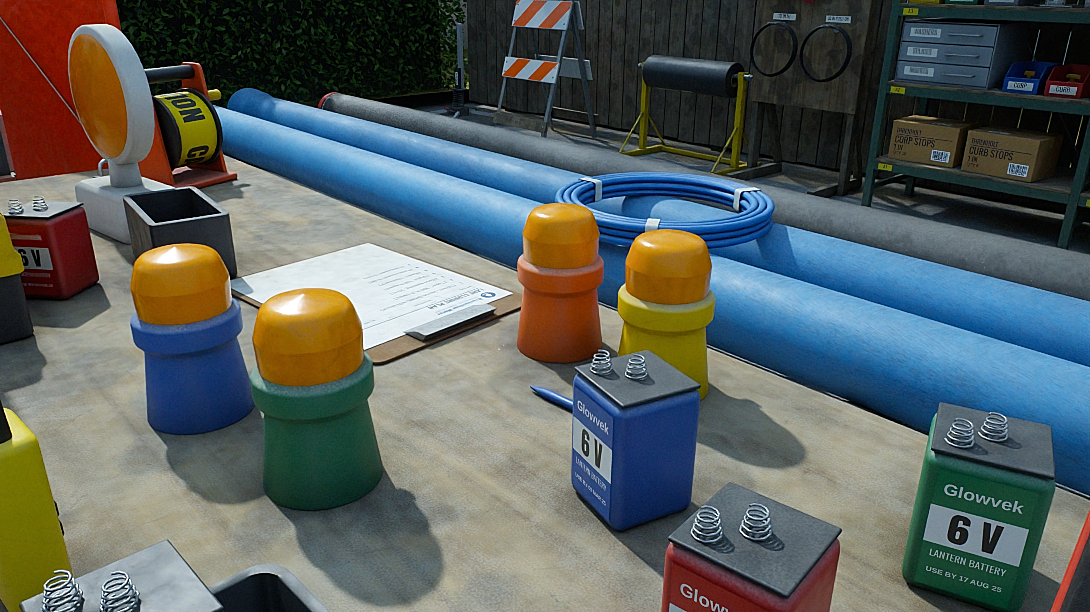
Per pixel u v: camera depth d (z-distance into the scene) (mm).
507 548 534
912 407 2073
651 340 694
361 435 578
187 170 1484
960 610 484
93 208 1169
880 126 4311
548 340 782
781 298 2353
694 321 682
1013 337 2300
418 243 1132
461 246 3493
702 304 685
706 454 640
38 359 788
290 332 530
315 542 538
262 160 4727
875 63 4904
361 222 1225
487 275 1014
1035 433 481
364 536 544
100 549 530
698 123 5985
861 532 551
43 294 923
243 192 1387
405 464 624
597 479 551
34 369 768
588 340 792
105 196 1137
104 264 1043
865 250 2692
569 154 4225
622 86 6446
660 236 687
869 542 542
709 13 5685
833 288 2684
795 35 4677
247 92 5999
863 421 688
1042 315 2269
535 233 757
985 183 3990
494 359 794
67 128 1704
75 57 1115
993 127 4118
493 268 1038
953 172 4090
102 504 575
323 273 1005
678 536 391
